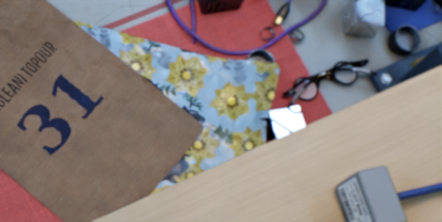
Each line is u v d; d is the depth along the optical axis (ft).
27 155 4.416
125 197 4.396
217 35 4.698
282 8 4.706
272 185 2.841
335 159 2.883
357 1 4.662
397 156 2.903
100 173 4.421
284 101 4.619
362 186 2.715
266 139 4.527
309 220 2.817
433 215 2.854
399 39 4.756
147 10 4.713
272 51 4.694
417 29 4.793
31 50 4.585
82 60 4.588
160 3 4.731
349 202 2.782
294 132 2.899
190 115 4.546
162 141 4.490
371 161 2.891
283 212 2.818
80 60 4.587
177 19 4.681
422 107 2.961
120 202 4.387
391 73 4.667
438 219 2.852
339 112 2.932
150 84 4.572
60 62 4.576
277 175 2.852
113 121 4.504
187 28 4.657
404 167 2.894
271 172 2.853
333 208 2.835
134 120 4.512
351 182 2.756
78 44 4.612
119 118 4.511
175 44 4.664
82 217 4.353
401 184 2.876
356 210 2.757
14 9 4.649
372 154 2.898
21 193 4.368
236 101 4.567
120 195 4.397
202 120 4.549
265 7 4.767
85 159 4.436
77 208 4.364
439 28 4.818
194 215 2.792
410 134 2.929
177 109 4.546
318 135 2.903
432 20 4.815
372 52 4.745
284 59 4.688
